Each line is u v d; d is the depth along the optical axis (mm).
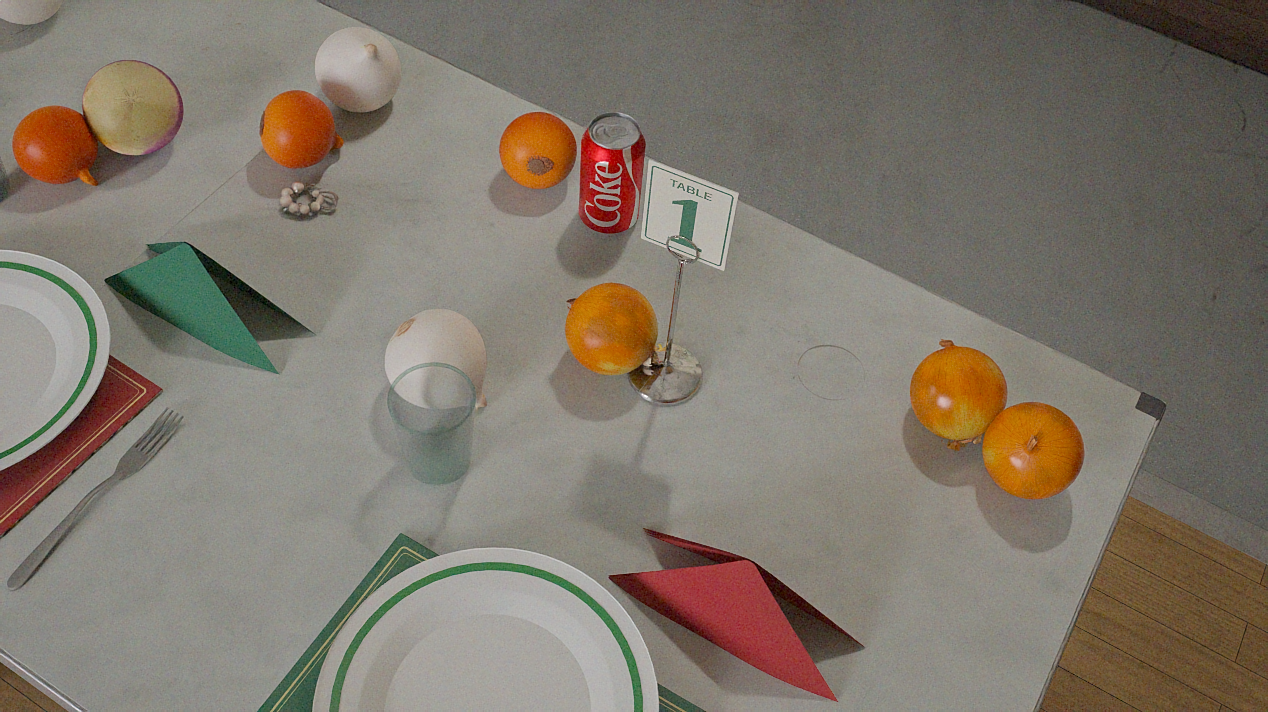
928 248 2271
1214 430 2063
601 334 1087
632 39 2575
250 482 1060
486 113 1349
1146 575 1893
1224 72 2624
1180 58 2643
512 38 2555
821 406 1142
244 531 1032
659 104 2461
